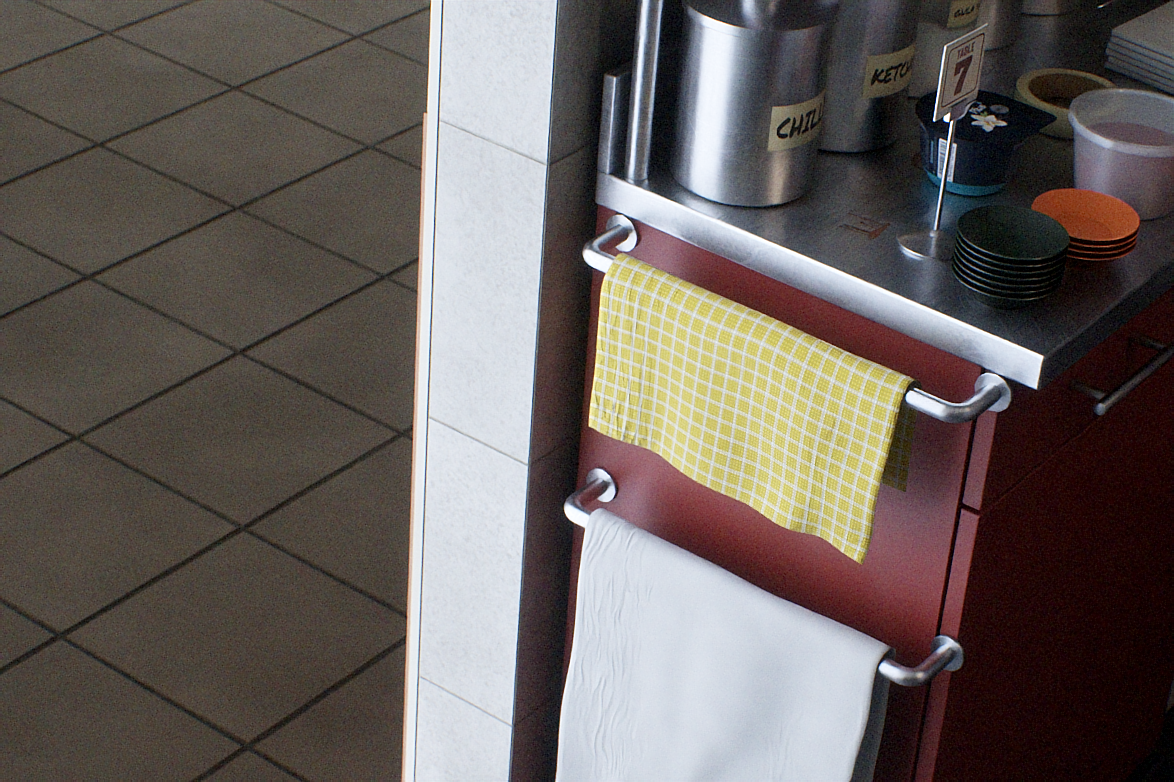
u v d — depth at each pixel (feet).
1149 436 7.739
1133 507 7.877
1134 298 6.816
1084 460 7.333
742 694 7.272
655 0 6.764
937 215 6.859
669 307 6.837
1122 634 8.292
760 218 6.930
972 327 6.540
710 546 7.442
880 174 7.225
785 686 7.192
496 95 6.944
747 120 6.818
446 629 7.996
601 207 7.154
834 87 7.190
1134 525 7.954
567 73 6.843
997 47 8.039
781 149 6.885
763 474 6.889
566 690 7.733
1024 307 6.645
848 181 7.169
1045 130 7.541
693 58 6.817
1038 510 7.174
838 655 7.005
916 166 7.290
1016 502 7.003
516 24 6.796
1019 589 7.297
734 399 6.836
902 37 7.176
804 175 7.002
